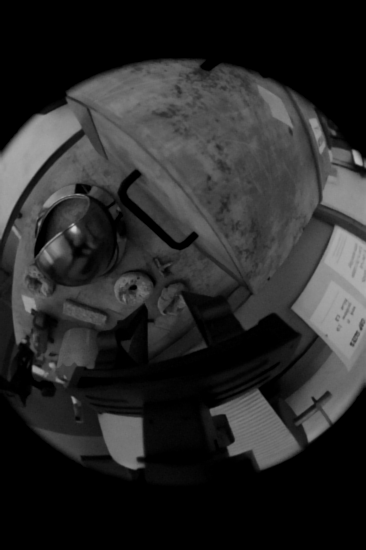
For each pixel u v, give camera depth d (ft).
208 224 0.313
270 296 1.215
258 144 0.182
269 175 0.242
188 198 0.261
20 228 1.660
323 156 0.251
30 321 0.655
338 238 0.728
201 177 0.202
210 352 0.191
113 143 0.204
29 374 0.320
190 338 1.435
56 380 1.257
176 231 0.873
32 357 0.425
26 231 0.411
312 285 0.863
